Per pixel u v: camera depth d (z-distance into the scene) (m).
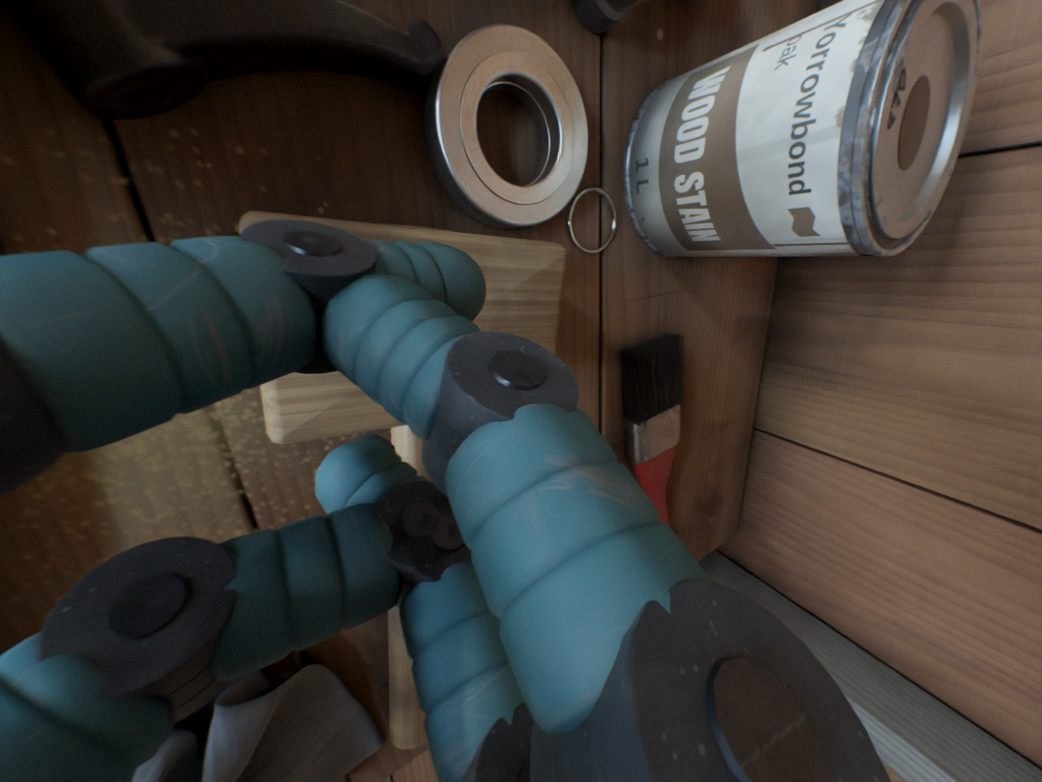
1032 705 0.282
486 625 0.056
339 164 0.162
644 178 0.226
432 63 0.151
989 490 0.276
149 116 0.129
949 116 0.182
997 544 0.278
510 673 0.053
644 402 0.282
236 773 0.168
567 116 0.189
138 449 0.151
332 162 0.161
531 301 0.159
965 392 0.275
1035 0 0.217
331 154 0.160
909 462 0.311
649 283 0.275
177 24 0.108
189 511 0.166
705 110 0.191
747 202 0.187
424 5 0.163
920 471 0.306
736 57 0.188
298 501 0.189
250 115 0.144
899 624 0.342
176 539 0.052
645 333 0.286
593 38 0.206
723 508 0.423
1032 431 0.253
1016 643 0.281
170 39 0.108
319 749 0.222
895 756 0.309
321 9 0.127
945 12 0.153
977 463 0.278
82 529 0.150
